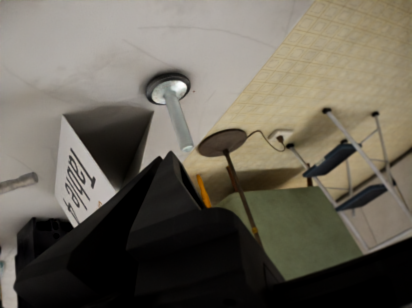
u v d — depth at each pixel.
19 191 0.306
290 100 1.664
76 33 0.177
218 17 0.183
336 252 1.870
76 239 0.119
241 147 1.972
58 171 0.282
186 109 0.247
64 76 0.201
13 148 0.250
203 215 0.087
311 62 1.449
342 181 2.877
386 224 2.729
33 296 0.118
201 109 0.250
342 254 1.868
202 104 0.245
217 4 0.176
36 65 0.190
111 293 0.104
